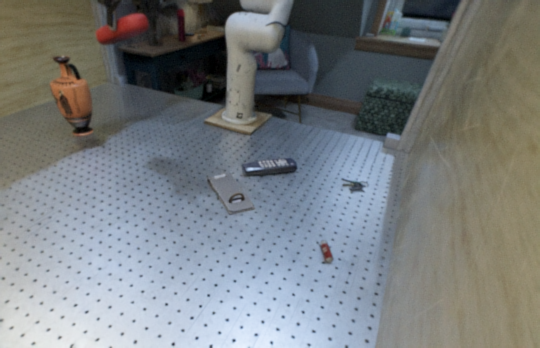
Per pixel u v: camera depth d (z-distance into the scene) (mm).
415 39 2840
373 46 2860
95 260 560
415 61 2787
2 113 1048
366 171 845
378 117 2787
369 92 2708
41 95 1144
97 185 748
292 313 488
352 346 448
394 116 2723
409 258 448
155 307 488
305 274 551
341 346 448
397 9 2924
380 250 606
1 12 949
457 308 242
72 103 872
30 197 703
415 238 458
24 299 491
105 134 971
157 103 1202
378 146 970
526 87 273
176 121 1071
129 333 452
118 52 2362
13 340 438
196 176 795
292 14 2882
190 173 806
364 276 552
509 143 263
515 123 267
